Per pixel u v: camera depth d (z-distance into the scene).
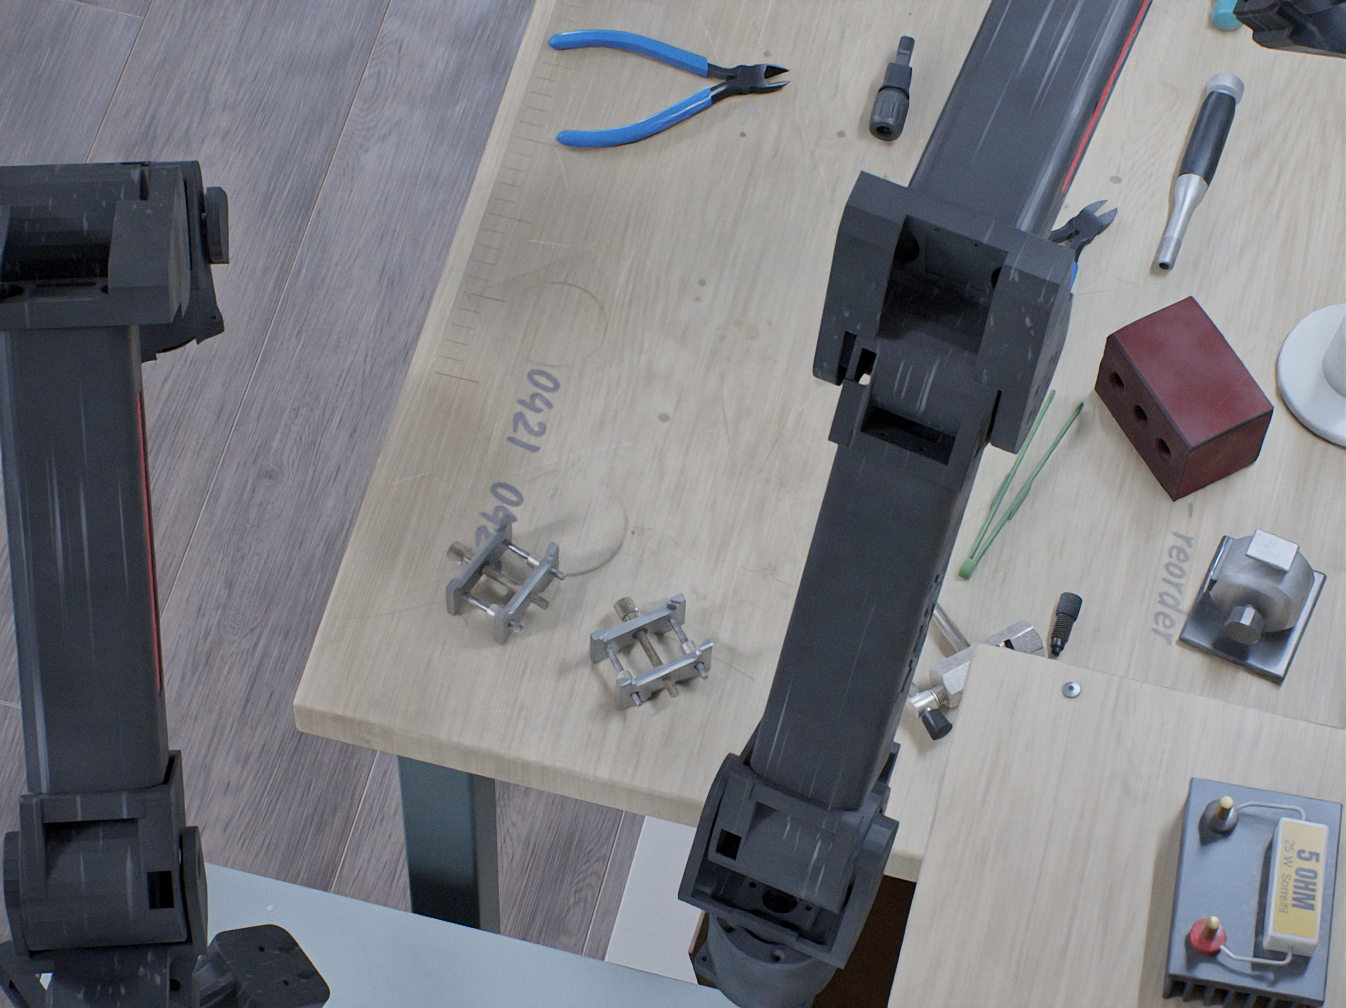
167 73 2.927
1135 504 1.716
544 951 1.718
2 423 1.321
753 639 1.672
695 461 1.719
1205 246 1.792
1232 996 1.255
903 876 1.641
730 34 1.848
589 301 1.763
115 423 1.321
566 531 1.697
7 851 1.370
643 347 1.751
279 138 2.899
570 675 1.659
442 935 1.721
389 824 2.599
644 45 1.832
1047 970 1.272
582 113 1.819
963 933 1.278
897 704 1.444
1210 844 1.273
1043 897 1.286
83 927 1.363
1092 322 1.767
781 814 1.483
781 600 1.683
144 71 2.927
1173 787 1.310
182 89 2.920
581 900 2.575
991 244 1.261
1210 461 1.698
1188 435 1.676
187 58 2.936
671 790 1.631
